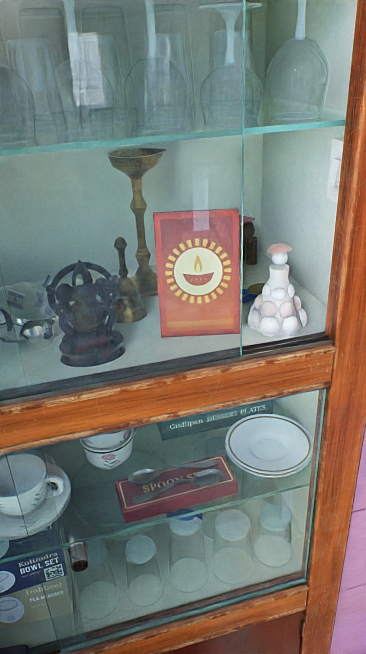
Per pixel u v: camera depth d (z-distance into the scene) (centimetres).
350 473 73.2
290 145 73.2
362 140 50.5
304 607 85.6
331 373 63.8
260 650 88.9
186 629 79.9
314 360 61.8
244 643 86.5
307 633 89.9
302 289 76.0
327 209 66.2
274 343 62.3
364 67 47.7
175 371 57.9
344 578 89.0
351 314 60.1
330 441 69.0
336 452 70.4
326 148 64.0
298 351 60.9
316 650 93.5
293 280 78.9
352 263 56.8
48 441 56.5
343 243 56.2
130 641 77.1
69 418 56.2
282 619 86.3
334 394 65.2
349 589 91.3
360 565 88.5
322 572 82.6
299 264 76.6
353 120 50.7
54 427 56.2
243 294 74.7
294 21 66.5
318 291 72.2
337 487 73.8
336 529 78.4
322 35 60.8
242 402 61.5
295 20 66.2
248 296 74.1
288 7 67.4
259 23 74.1
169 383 57.4
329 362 62.6
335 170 57.4
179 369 57.9
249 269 83.5
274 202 81.6
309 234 72.0
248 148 82.0
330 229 66.3
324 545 79.4
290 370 61.5
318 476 72.6
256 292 75.0
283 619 86.4
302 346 61.1
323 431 68.7
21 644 67.1
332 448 69.8
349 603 93.1
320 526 77.0
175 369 57.7
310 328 65.7
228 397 60.9
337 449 70.1
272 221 83.6
